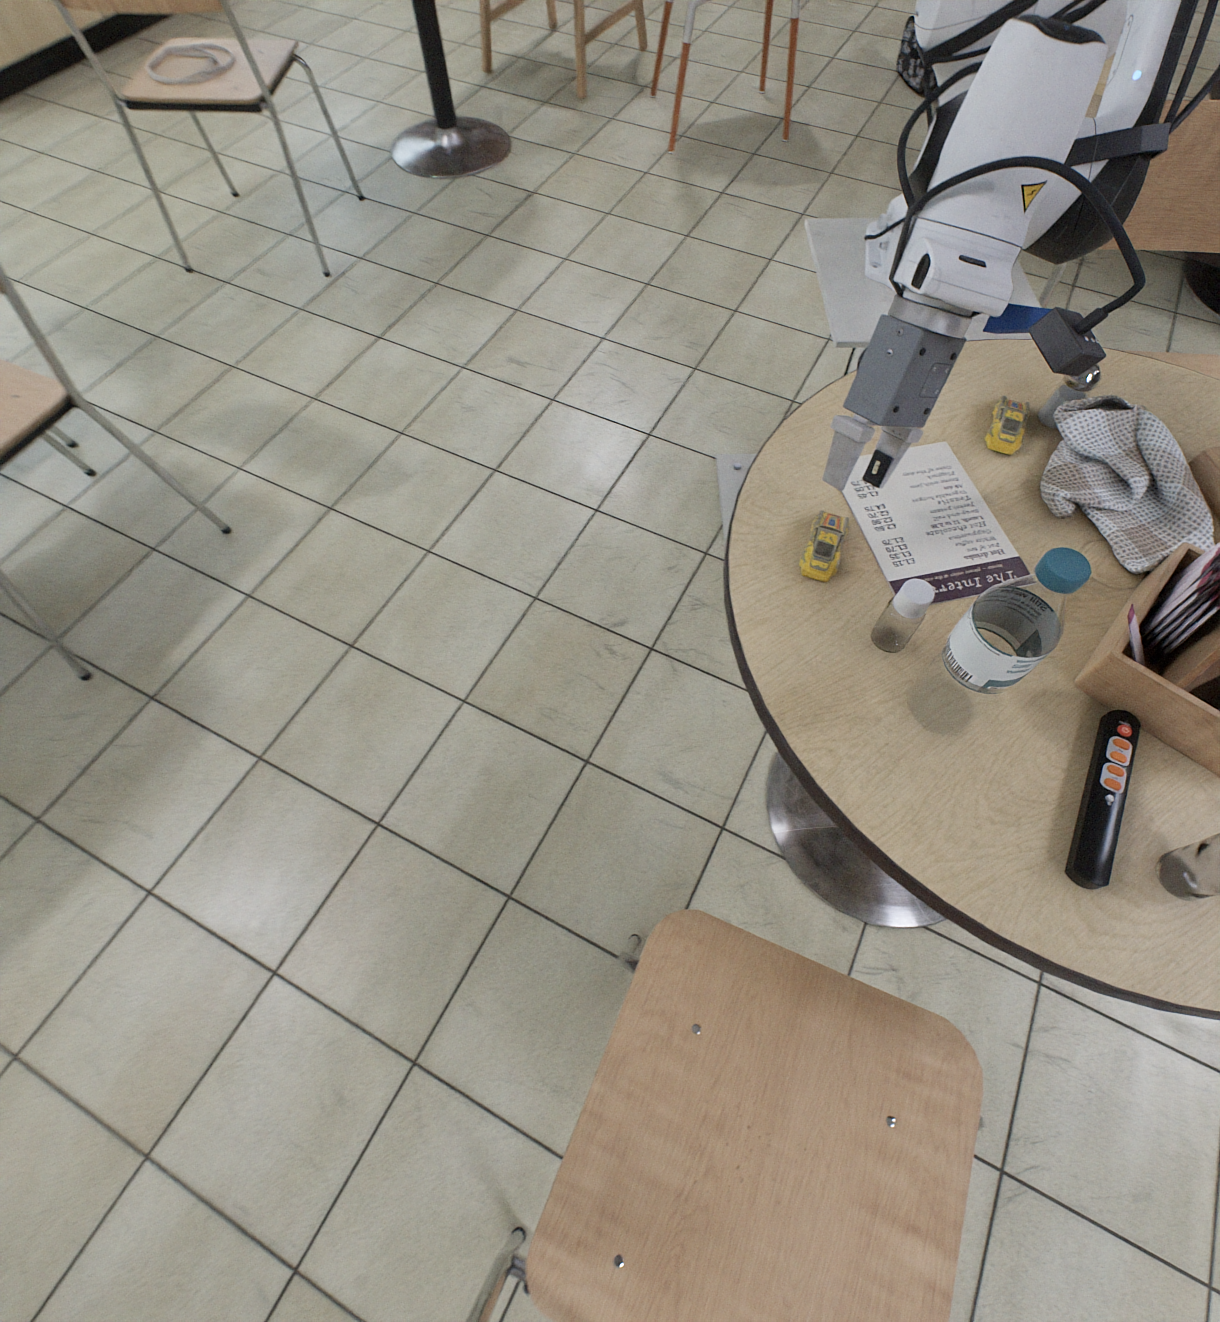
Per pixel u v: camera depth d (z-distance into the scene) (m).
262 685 1.498
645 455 1.827
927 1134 0.727
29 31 2.749
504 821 1.349
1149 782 0.611
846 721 0.641
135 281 2.209
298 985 1.209
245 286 2.193
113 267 2.246
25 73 2.825
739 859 1.312
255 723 1.454
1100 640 0.682
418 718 1.458
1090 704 0.648
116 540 1.695
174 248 2.297
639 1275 0.673
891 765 0.619
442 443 1.851
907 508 0.762
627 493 1.762
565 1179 0.709
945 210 0.534
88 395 1.949
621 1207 0.699
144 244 2.309
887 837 0.588
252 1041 1.167
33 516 1.733
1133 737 0.612
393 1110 1.119
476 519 1.722
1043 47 0.472
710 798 1.370
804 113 2.727
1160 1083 1.132
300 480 1.789
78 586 1.628
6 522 1.724
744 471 1.779
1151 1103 1.119
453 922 1.259
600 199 2.431
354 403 1.929
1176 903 0.561
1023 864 0.576
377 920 1.261
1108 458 0.761
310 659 1.529
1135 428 0.782
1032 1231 1.040
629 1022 0.779
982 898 0.563
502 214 2.387
